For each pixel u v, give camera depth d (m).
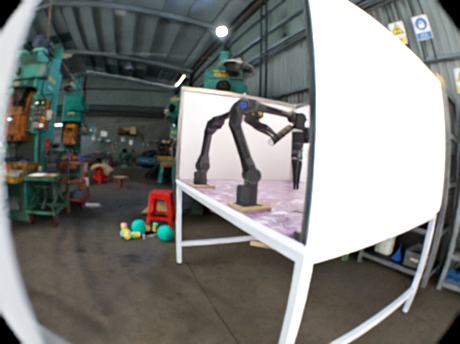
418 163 0.833
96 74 13.345
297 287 0.616
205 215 4.003
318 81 0.556
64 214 3.103
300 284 0.610
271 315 1.361
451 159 1.619
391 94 0.706
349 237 0.659
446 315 0.880
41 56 2.355
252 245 2.708
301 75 4.148
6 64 0.078
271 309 1.434
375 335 0.985
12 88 2.233
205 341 1.083
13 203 2.368
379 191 0.697
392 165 0.724
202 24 6.963
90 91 13.487
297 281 0.619
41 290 1.160
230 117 0.990
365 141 0.645
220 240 2.222
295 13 3.966
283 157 2.471
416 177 0.831
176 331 1.145
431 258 1.360
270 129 1.387
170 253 2.320
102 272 1.695
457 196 1.534
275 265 2.169
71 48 9.241
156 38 8.698
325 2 0.560
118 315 1.188
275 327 1.228
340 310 1.342
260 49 5.229
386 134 0.695
